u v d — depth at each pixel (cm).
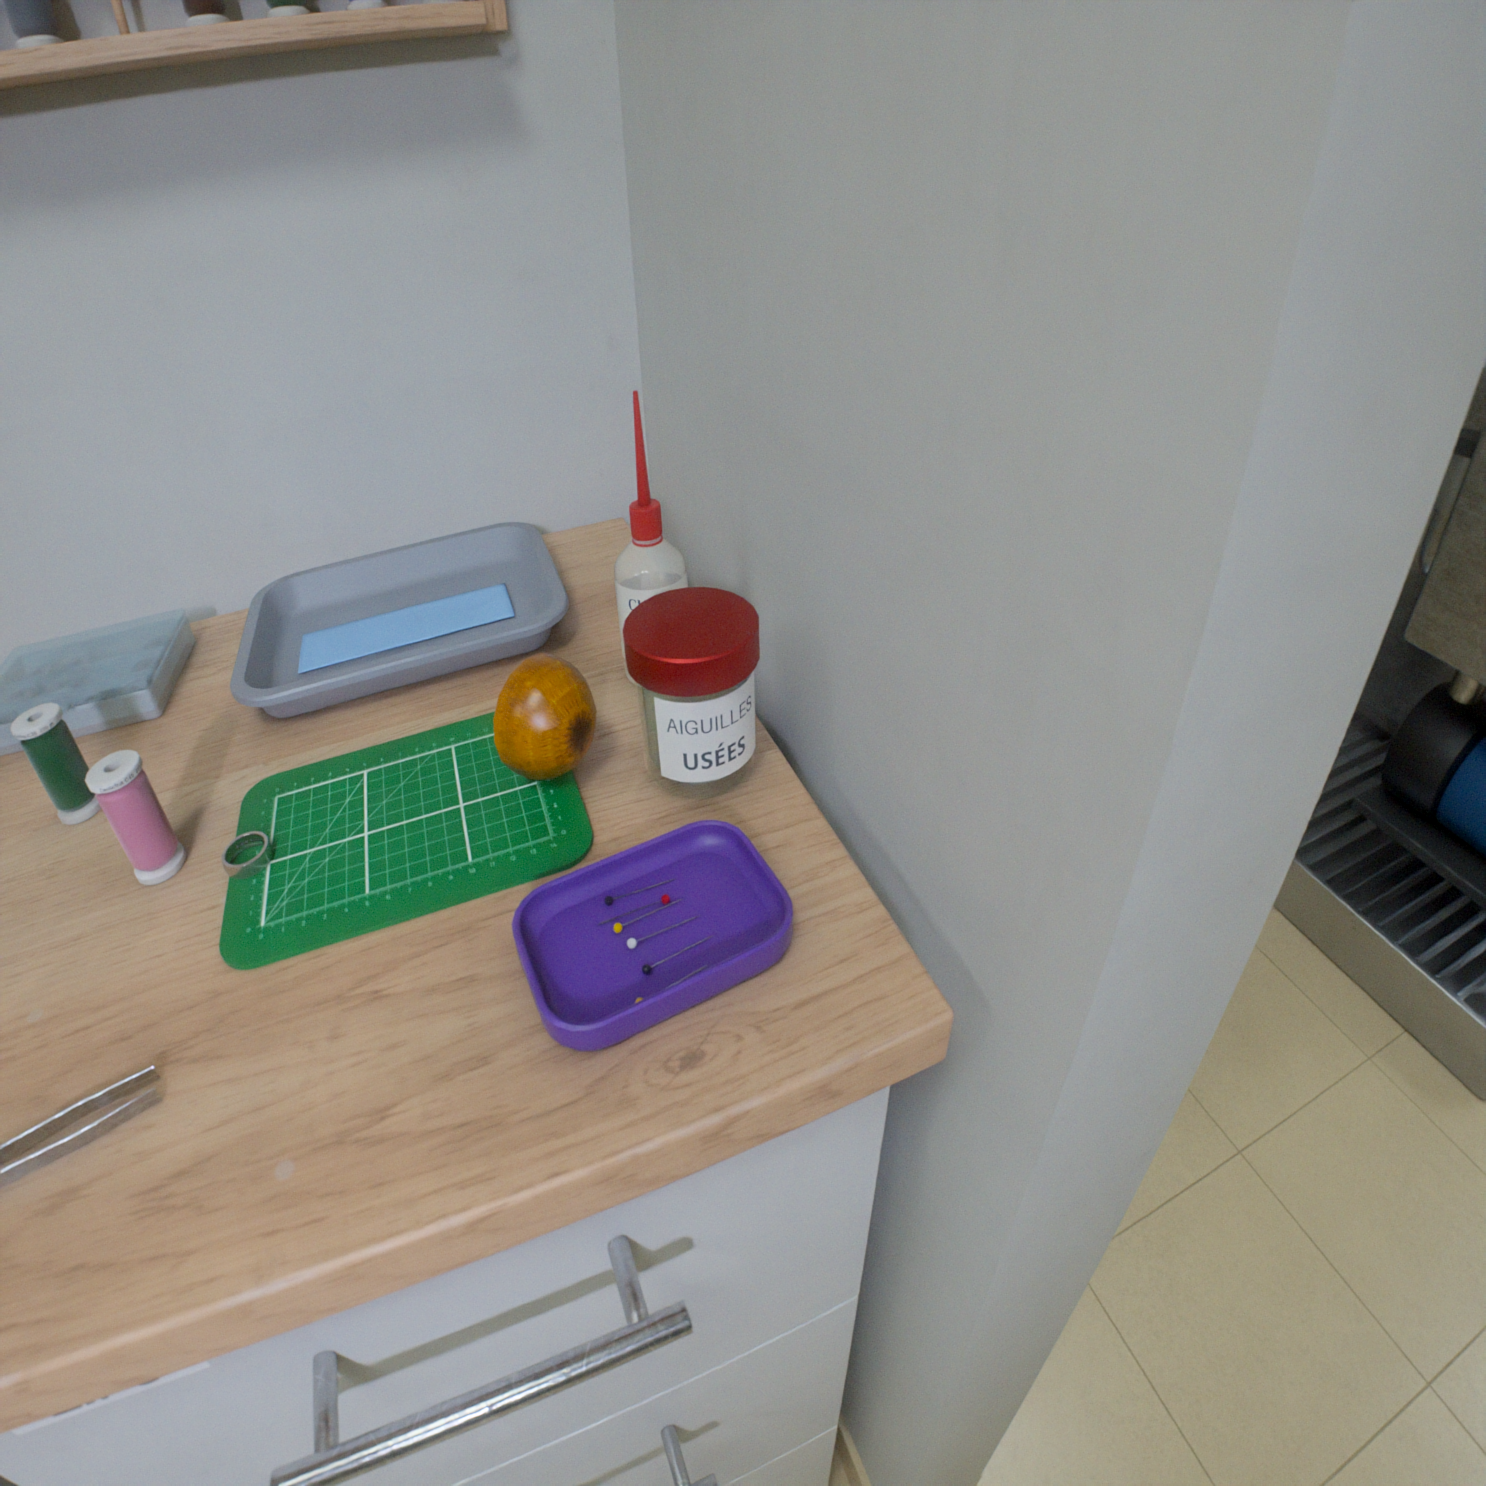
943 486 29.3
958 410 27.4
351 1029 30.8
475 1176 26.3
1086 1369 83.9
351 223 52.0
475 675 50.4
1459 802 118.5
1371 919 127.9
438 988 32.3
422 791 41.5
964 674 30.8
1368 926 116.0
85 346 48.9
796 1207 37.8
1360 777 143.6
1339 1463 74.2
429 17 44.4
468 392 60.6
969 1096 37.3
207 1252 24.1
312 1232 24.7
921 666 33.7
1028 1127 32.7
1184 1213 96.1
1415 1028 110.9
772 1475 61.3
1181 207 17.3
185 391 52.6
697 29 39.9
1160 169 17.5
